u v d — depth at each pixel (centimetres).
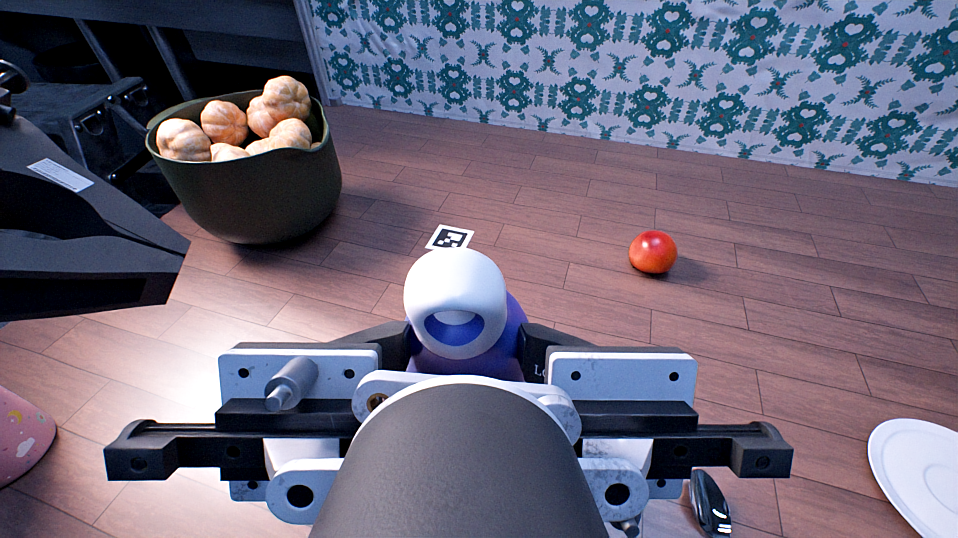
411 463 6.5
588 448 10.8
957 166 65.2
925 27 55.9
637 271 53.7
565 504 6.3
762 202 64.5
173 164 44.7
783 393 41.3
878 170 68.9
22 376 43.1
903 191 66.4
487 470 6.3
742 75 65.8
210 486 35.3
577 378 12.0
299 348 12.0
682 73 68.1
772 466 11.1
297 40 100.5
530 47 72.5
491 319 15.6
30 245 12.5
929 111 61.7
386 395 10.0
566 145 77.9
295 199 50.7
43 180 14.1
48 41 168.3
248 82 204.8
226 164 44.5
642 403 12.1
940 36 56.0
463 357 17.2
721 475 35.8
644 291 51.2
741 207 63.6
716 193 66.3
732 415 39.6
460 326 16.4
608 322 47.8
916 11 55.1
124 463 10.3
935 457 36.0
